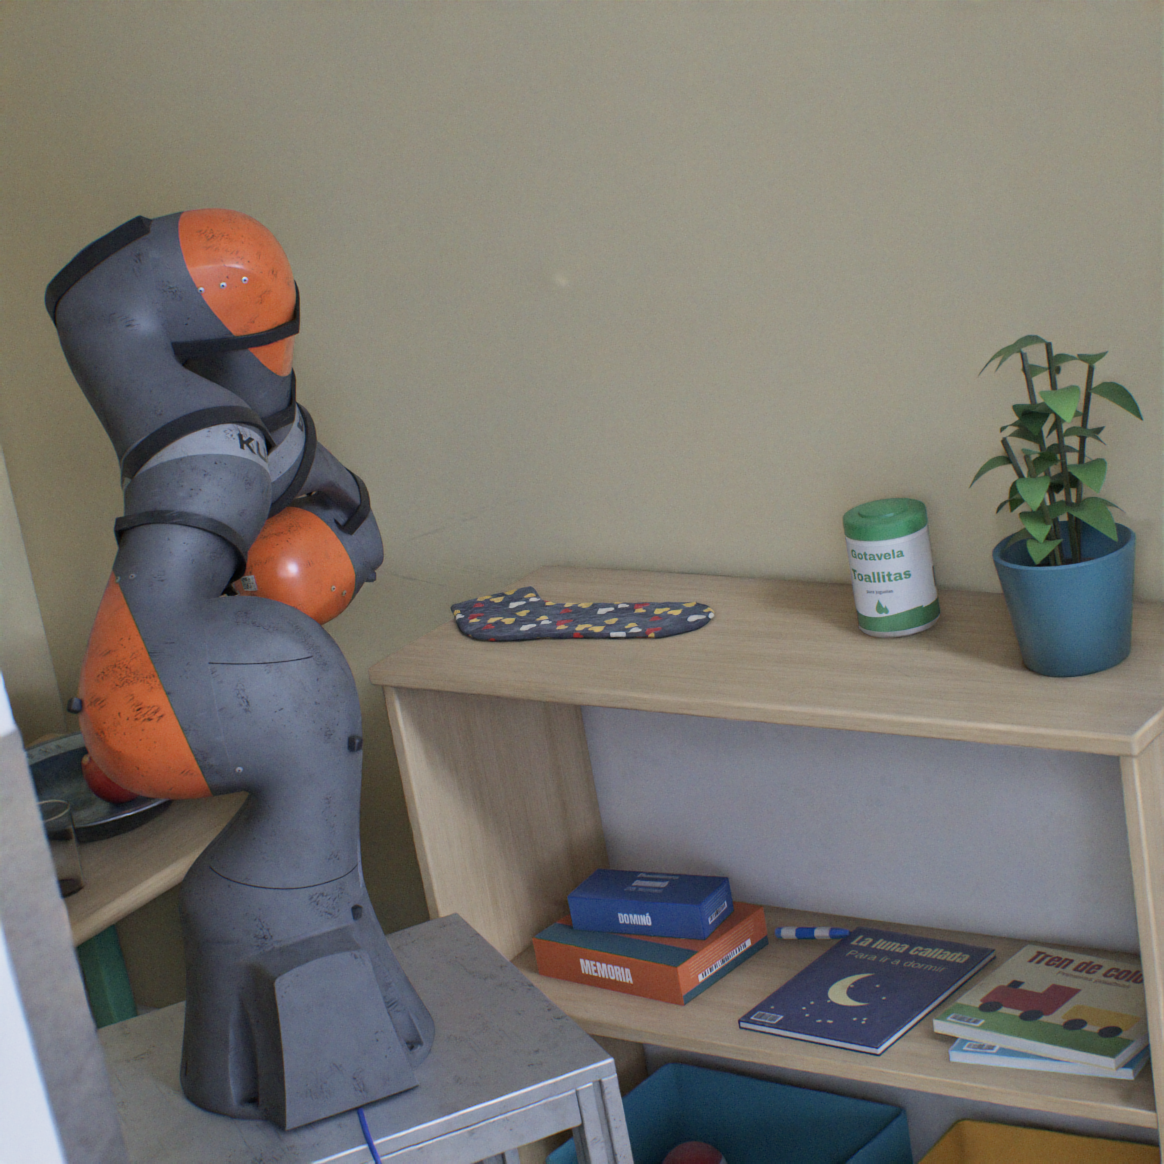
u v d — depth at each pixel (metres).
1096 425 2.742
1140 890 2.511
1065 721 2.510
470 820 3.080
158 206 3.381
